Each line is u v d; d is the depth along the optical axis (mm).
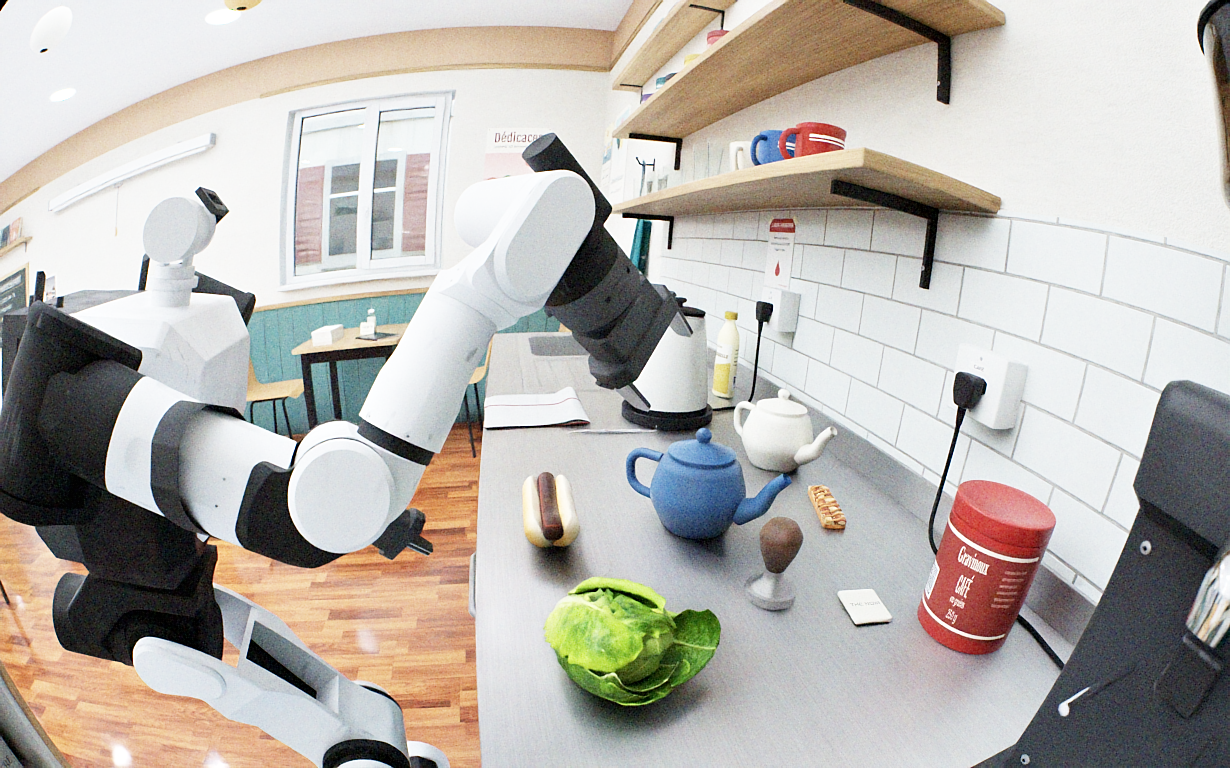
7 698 323
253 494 281
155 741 948
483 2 2055
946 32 510
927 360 728
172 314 322
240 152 2216
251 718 520
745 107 1163
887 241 772
